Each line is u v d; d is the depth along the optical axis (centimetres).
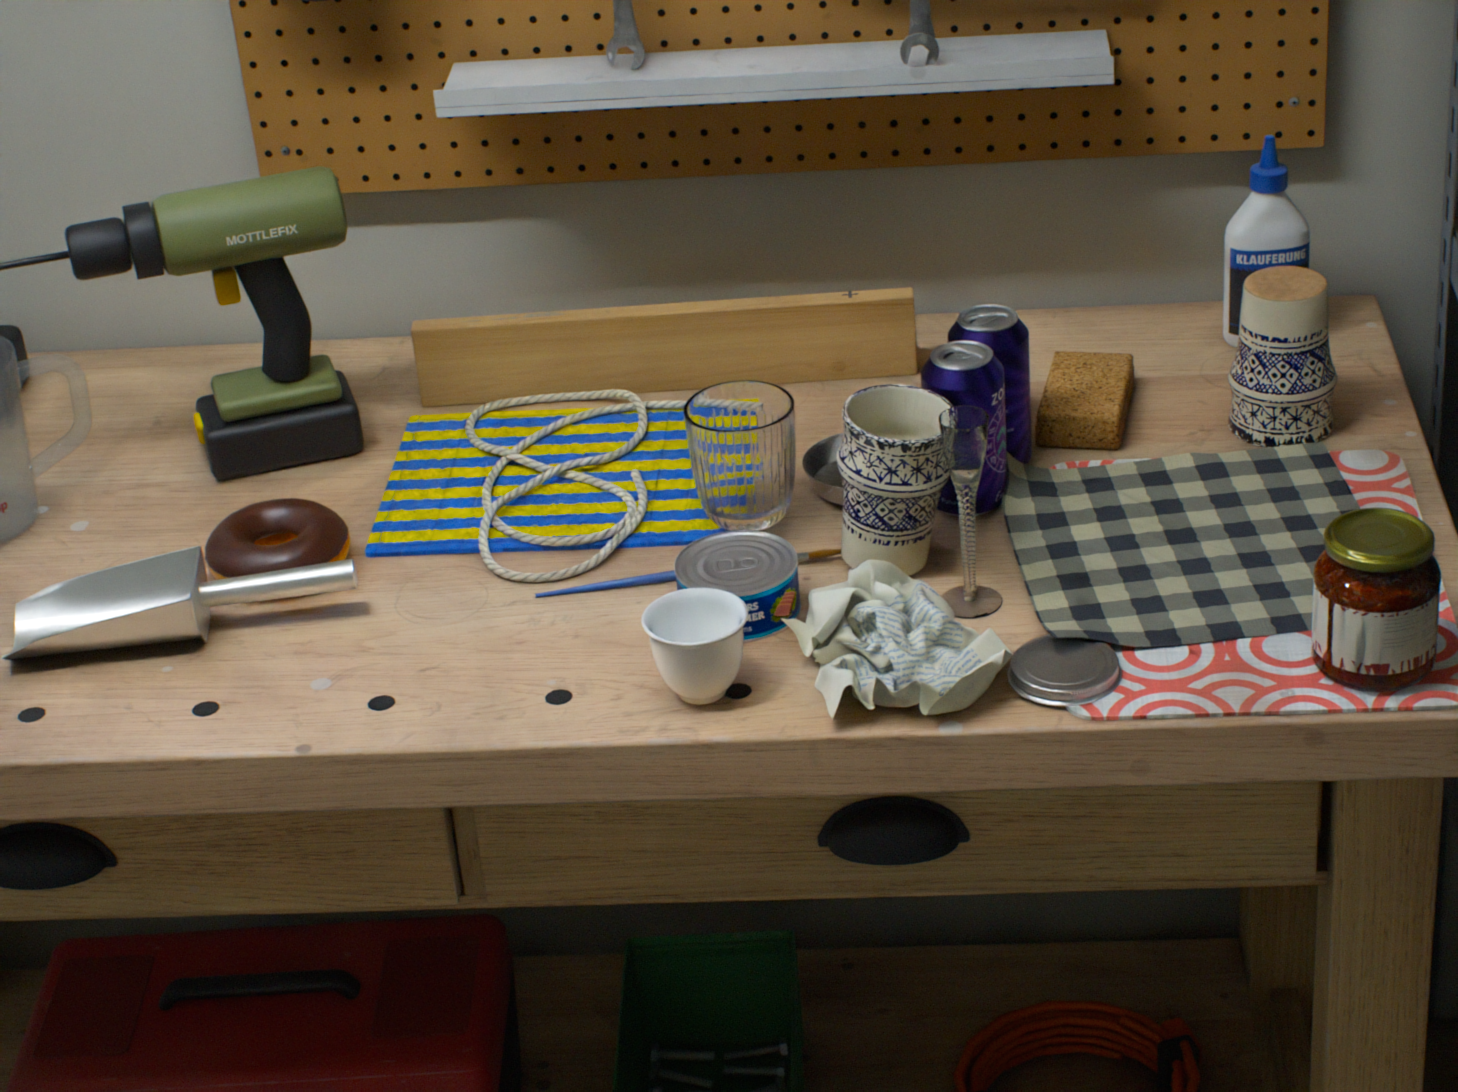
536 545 199.0
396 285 230.1
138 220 201.6
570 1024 250.6
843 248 226.5
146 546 203.7
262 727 181.5
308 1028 224.9
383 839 189.0
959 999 249.8
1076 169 222.0
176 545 203.5
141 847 190.3
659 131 219.3
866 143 219.1
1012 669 178.7
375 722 181.1
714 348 217.5
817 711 178.5
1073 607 186.4
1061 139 218.1
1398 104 217.9
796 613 188.2
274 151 221.7
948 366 193.4
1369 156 220.3
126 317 232.7
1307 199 222.4
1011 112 217.2
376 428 217.6
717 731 177.3
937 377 193.5
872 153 219.5
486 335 216.8
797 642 185.9
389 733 179.8
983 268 226.8
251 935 236.2
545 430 213.2
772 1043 245.8
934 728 175.9
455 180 222.3
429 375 218.6
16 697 186.8
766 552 189.1
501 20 215.2
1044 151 218.7
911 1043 245.1
